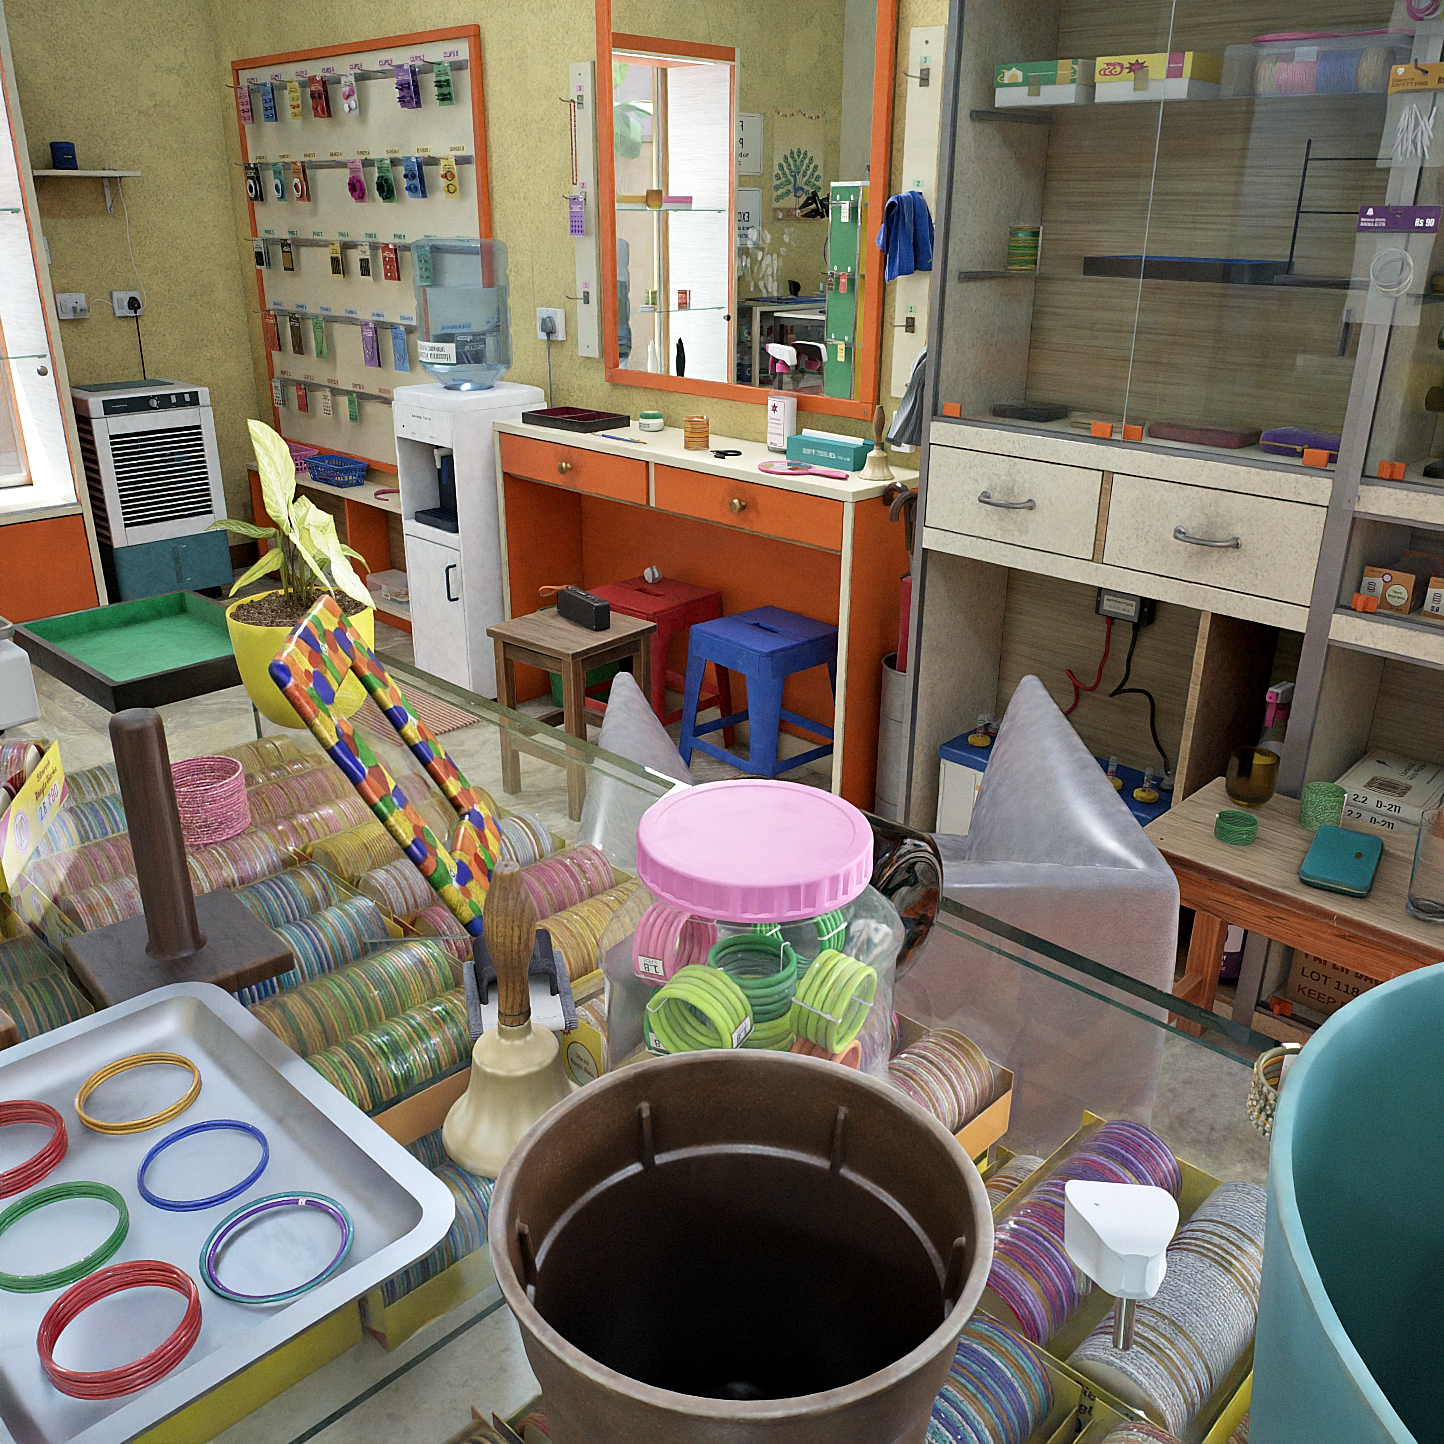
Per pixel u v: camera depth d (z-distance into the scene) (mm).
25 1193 625
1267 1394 313
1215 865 1916
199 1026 743
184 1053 730
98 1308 560
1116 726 2747
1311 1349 274
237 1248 594
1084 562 2318
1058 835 1589
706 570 3528
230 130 4718
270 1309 561
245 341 5033
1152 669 2651
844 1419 352
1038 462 2331
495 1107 643
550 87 3464
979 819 1809
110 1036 722
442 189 3894
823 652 3093
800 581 3291
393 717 900
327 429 4773
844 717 2927
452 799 927
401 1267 558
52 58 4285
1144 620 2600
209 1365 509
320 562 1196
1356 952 1804
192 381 4926
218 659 1267
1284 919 1869
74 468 4283
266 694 1144
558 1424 397
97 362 4658
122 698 1204
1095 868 1443
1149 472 2184
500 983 636
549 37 3415
